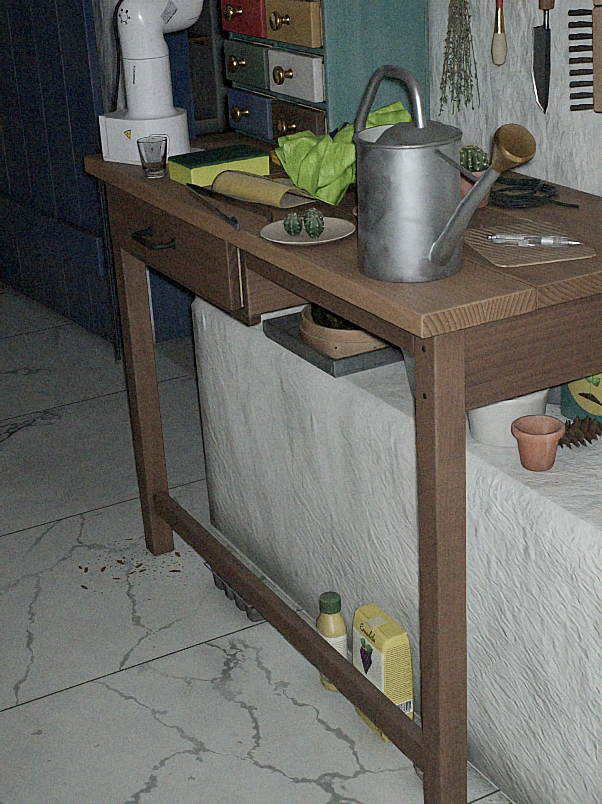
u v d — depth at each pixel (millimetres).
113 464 3071
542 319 1631
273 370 2328
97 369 3641
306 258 1727
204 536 2433
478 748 1987
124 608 2484
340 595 2295
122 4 2224
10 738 2136
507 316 1560
